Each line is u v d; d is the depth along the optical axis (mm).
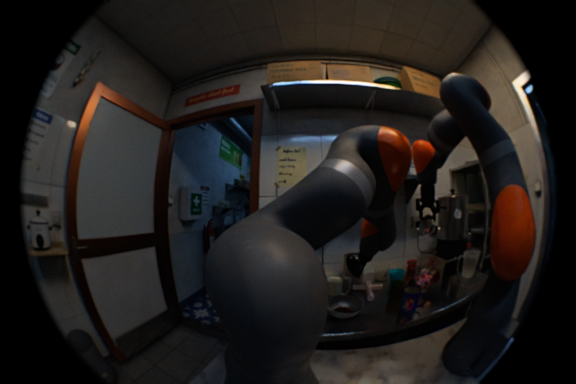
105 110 561
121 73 644
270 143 1160
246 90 1241
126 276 748
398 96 864
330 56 1180
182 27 687
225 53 1139
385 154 351
